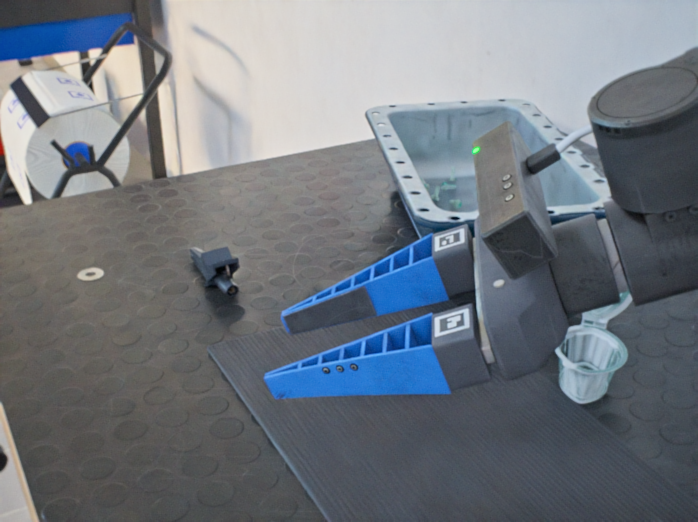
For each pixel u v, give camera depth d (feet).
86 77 8.364
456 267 1.848
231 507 1.999
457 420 2.235
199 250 2.951
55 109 7.218
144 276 2.916
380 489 2.024
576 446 2.144
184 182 3.576
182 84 9.149
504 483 2.037
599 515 1.947
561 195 3.068
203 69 8.462
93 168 7.317
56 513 1.989
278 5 6.633
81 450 2.173
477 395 2.323
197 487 2.056
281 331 2.597
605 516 1.944
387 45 5.364
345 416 2.254
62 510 1.997
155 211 3.344
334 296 1.901
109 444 2.191
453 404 2.291
